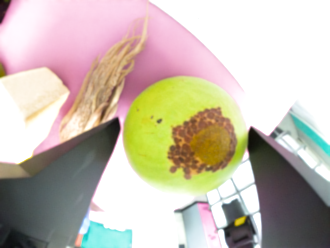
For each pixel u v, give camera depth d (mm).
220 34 81
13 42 58
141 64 94
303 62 90
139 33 81
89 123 88
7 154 142
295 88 110
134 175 166
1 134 57
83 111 86
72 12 63
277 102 120
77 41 77
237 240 164
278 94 114
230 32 80
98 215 276
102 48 84
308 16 54
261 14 68
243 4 65
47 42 71
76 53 82
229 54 90
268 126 139
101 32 77
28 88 58
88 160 51
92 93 80
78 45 79
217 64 96
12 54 64
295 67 95
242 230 176
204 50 90
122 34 80
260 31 77
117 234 835
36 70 69
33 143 87
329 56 158
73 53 82
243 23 75
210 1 67
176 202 228
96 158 56
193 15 74
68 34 73
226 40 84
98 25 74
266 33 77
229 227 218
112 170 158
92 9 66
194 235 1454
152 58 92
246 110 123
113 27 76
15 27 51
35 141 89
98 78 79
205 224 1472
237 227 193
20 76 53
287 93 114
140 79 100
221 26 78
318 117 498
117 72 81
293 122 1151
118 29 78
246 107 121
